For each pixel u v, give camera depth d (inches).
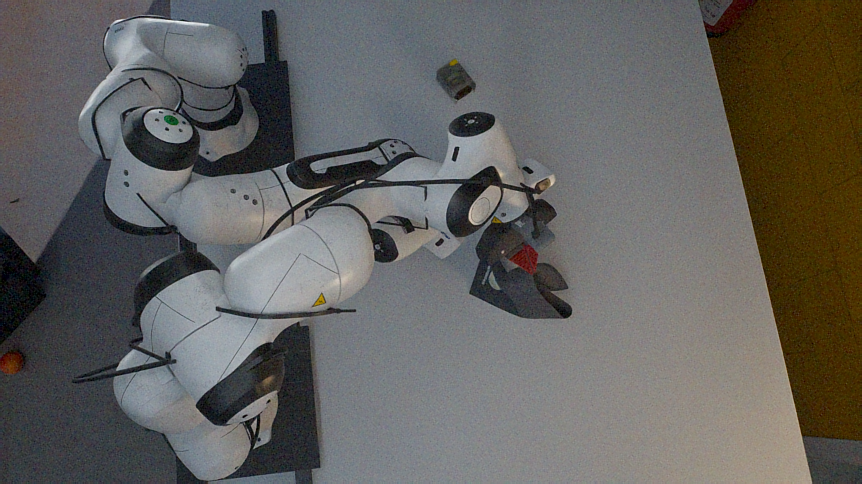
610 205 60.72
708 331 58.11
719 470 55.47
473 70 63.77
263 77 62.06
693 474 55.41
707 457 55.71
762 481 55.26
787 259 77.73
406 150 46.38
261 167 60.05
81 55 100.37
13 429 87.95
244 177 40.90
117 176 37.83
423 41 64.47
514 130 62.37
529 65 63.89
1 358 87.57
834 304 69.86
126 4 102.33
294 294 29.76
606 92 63.25
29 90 99.08
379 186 35.67
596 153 61.85
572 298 58.78
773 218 79.71
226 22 64.97
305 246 30.54
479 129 37.34
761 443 55.96
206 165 60.10
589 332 58.11
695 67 63.85
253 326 30.03
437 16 65.09
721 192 60.99
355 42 64.45
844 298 68.09
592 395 56.89
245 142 60.06
